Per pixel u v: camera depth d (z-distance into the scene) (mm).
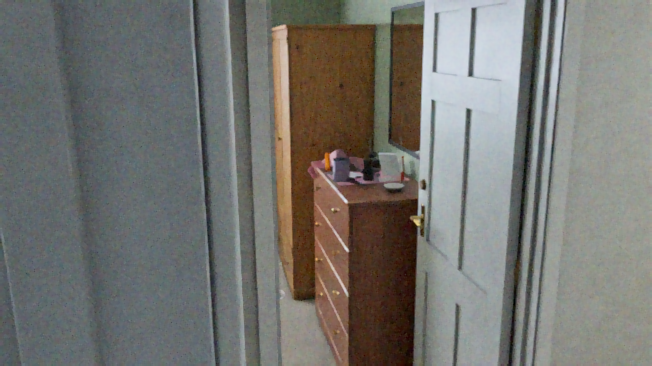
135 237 235
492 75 1861
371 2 3748
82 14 211
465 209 2123
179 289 244
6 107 203
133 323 244
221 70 232
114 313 241
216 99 234
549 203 1646
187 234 239
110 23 214
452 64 2164
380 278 2822
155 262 239
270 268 1520
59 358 229
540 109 1633
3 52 198
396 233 2779
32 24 198
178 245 240
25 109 204
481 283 2027
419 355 2682
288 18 4575
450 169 2238
